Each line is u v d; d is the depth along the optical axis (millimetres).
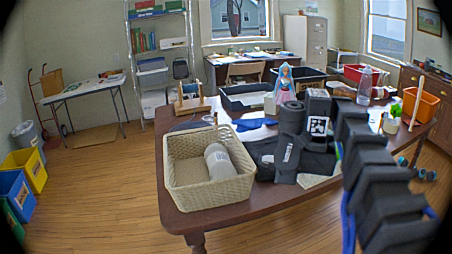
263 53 2702
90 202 1521
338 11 3208
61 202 1462
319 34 2605
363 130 217
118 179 1822
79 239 1150
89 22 2245
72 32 2207
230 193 586
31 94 2094
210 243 1241
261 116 1133
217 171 631
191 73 2795
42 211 1307
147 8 2074
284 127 317
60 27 2102
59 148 2309
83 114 2732
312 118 289
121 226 1333
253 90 1462
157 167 788
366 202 139
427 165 1536
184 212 590
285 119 310
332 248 1084
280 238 1235
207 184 539
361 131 215
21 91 1927
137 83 2827
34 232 1067
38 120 2379
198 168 771
